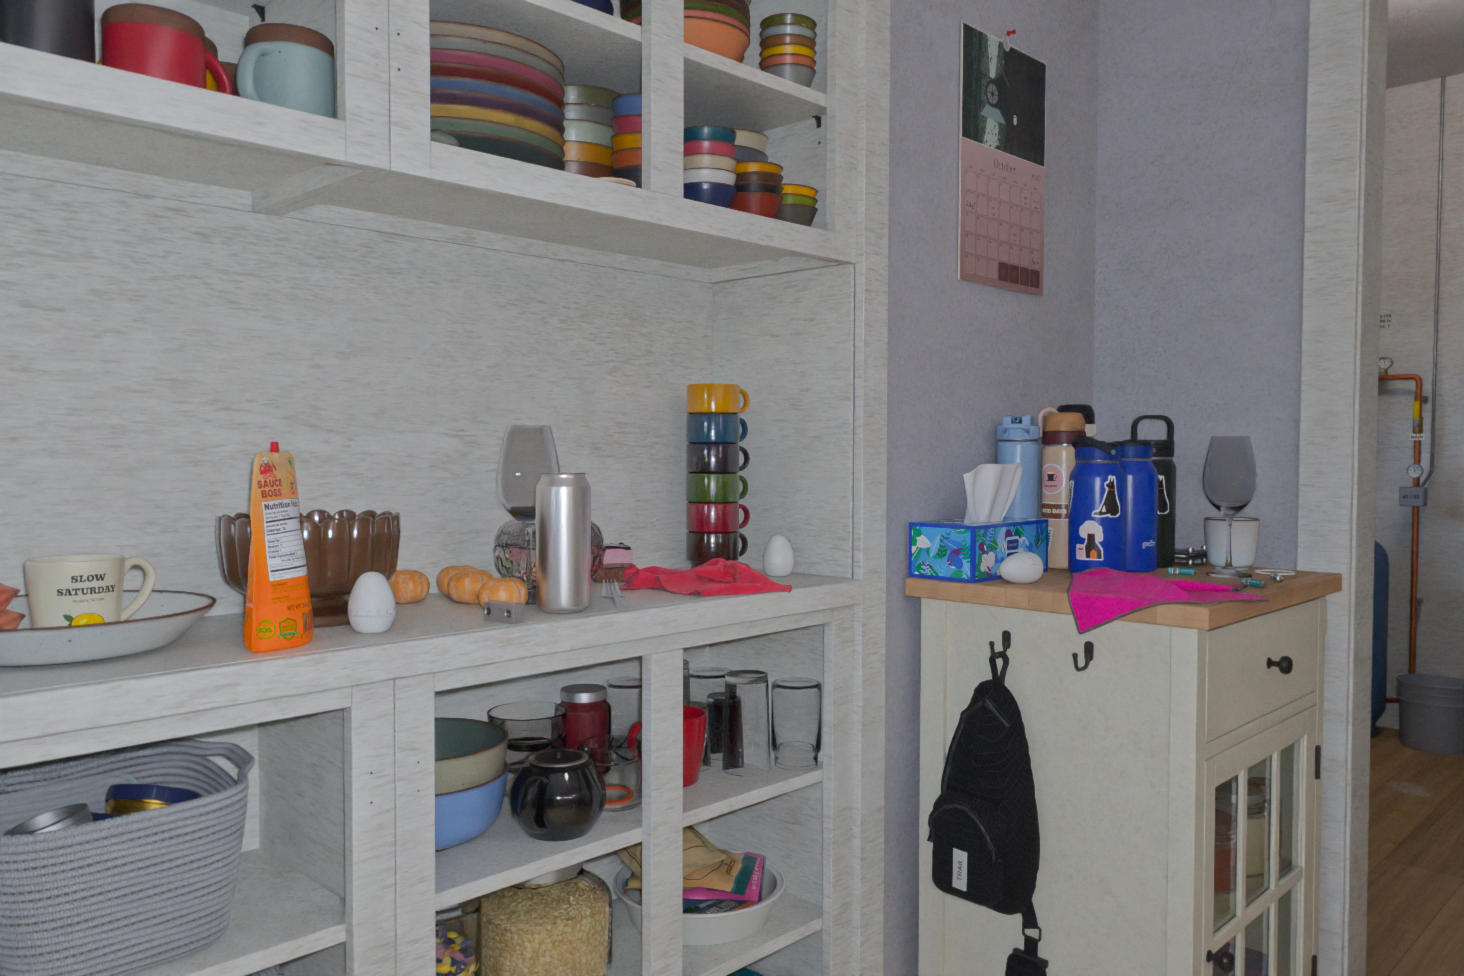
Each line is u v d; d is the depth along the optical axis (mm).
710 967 1517
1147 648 1517
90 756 1173
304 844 1254
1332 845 1933
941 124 1825
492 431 1567
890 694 1765
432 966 1176
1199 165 2082
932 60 1802
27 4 929
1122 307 2192
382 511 1449
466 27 1222
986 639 1693
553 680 1652
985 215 1917
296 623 1092
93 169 1194
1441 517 4117
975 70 1881
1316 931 1856
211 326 1288
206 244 1282
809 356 1727
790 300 1752
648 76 1368
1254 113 2011
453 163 1169
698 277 1845
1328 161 1912
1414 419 4094
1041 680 1629
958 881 1617
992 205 1932
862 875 1694
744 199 1539
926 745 1763
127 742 956
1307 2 1946
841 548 1692
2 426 1143
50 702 897
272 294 1338
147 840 992
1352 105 1884
